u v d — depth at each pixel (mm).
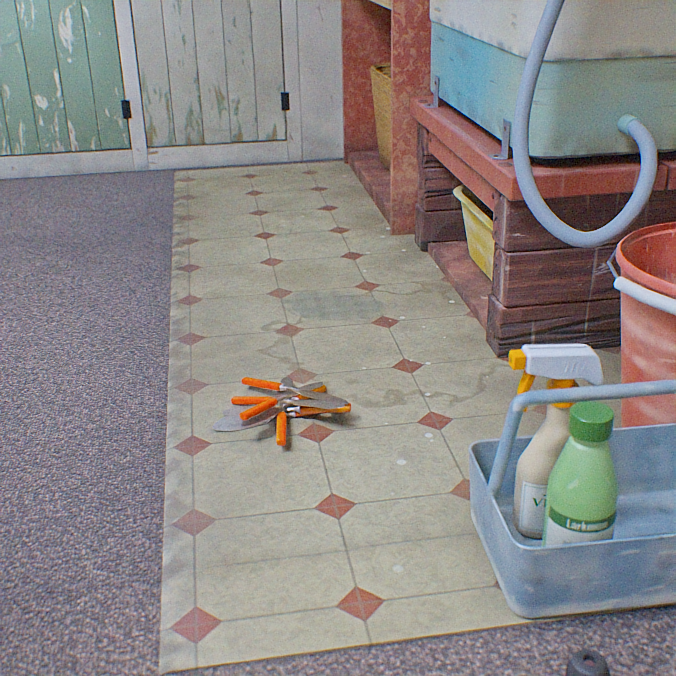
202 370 1351
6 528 1013
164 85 2352
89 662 828
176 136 2414
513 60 1242
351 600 891
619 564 837
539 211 1134
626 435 1001
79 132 2369
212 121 2412
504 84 1288
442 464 1108
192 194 2211
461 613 872
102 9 2248
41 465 1129
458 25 1474
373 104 2393
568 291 1334
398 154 1823
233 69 2362
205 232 1942
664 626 854
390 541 974
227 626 862
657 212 1304
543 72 1183
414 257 1775
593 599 856
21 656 836
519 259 1298
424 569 931
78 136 2373
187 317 1531
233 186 2269
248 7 2302
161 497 1062
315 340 1438
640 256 1153
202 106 2391
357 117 2402
